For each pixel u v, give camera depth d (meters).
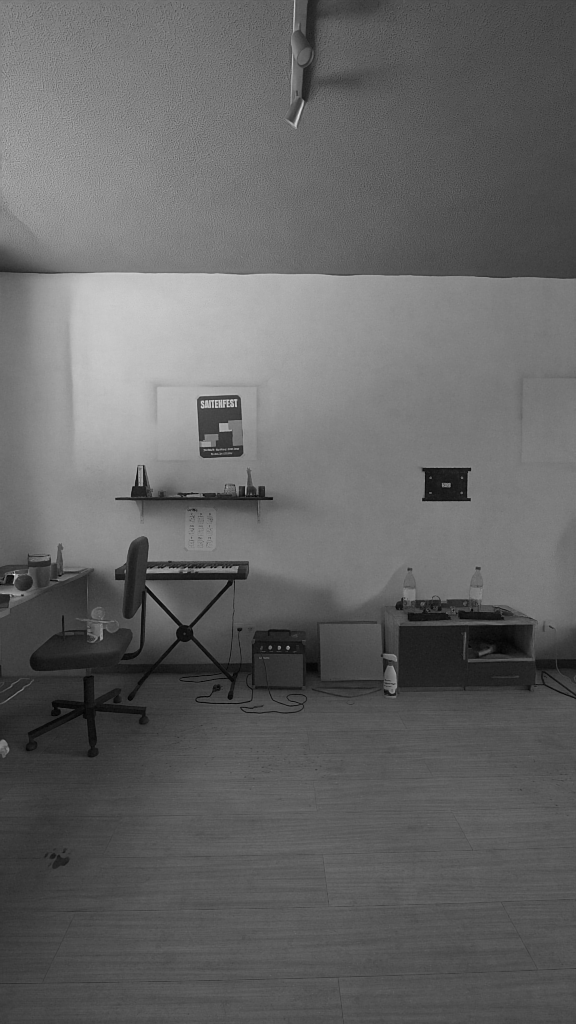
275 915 1.274
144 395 2.934
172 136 1.779
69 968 1.126
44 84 1.542
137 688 2.707
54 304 2.896
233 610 3.008
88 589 2.979
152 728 2.294
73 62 1.462
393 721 2.361
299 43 1.303
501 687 2.722
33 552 2.960
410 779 1.883
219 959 1.151
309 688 2.762
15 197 2.144
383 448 2.986
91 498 2.954
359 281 2.936
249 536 2.989
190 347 2.928
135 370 2.926
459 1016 1.020
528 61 1.460
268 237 2.502
